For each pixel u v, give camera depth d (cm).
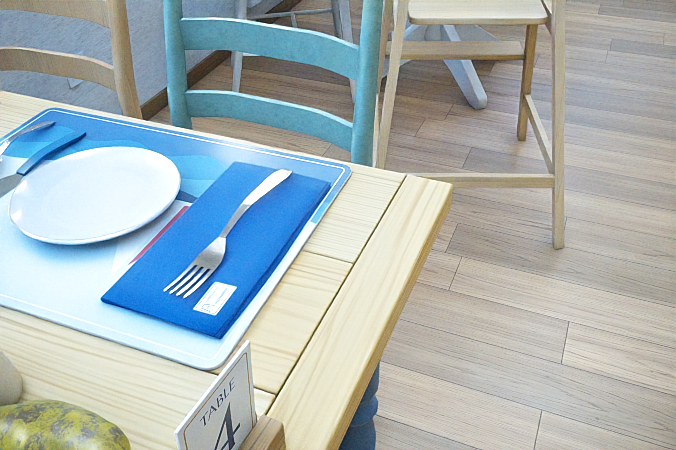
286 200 63.2
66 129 76.2
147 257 56.9
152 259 56.7
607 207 186.5
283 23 301.4
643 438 127.7
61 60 123.4
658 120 224.9
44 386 47.5
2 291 54.8
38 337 51.2
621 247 172.7
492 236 177.3
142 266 56.0
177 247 57.9
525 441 127.6
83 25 194.4
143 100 228.3
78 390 47.1
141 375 48.1
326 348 49.8
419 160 207.8
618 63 261.2
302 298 54.1
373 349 49.8
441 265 168.4
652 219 181.8
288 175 65.7
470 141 216.3
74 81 195.0
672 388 136.9
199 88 250.6
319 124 104.4
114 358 49.4
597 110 231.2
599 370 140.9
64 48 189.5
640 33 284.5
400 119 228.8
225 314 51.4
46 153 70.4
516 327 151.1
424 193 65.5
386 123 161.0
